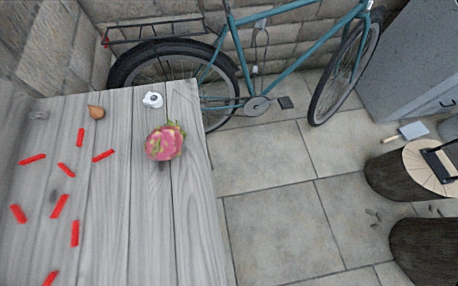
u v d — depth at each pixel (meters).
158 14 1.010
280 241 1.099
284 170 1.277
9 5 0.539
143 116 0.473
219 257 0.348
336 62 0.904
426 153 1.001
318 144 1.360
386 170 1.097
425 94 1.103
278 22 1.180
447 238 0.826
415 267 0.959
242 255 1.069
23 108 0.455
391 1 1.195
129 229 0.370
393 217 1.159
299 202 1.191
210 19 1.081
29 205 0.383
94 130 0.456
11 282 0.329
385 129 1.414
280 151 1.334
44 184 0.401
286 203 1.188
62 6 0.779
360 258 1.067
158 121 0.467
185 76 1.459
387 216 1.161
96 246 0.354
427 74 1.059
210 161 1.082
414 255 0.950
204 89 1.559
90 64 0.900
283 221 1.145
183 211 0.381
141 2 0.941
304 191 1.220
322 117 1.368
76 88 0.775
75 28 0.843
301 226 1.133
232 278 1.024
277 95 1.538
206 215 0.378
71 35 0.804
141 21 1.023
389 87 1.283
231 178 1.253
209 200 0.390
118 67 0.828
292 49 1.403
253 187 1.229
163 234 0.363
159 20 1.035
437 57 1.002
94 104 0.487
